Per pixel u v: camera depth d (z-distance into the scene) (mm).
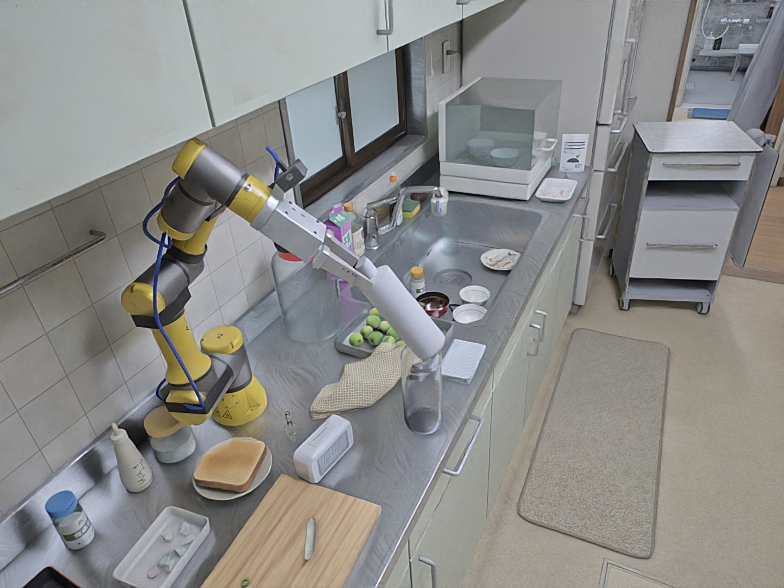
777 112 4375
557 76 2416
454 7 1472
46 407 1056
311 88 1794
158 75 699
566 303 2689
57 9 577
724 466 2140
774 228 3646
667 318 2925
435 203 1832
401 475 1143
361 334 1506
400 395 1338
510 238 2233
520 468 2188
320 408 1291
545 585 1802
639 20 2603
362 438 1233
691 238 2704
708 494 2043
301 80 955
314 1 946
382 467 1163
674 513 1987
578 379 2572
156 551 1033
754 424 2301
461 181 2267
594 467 2162
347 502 1074
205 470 1131
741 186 2570
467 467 1475
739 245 2802
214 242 1367
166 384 1299
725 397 2435
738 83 6552
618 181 3223
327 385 1359
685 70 5766
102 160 653
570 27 2300
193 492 1142
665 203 2673
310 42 958
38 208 970
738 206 2592
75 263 1051
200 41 747
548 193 2248
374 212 1893
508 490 2107
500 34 2431
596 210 2641
